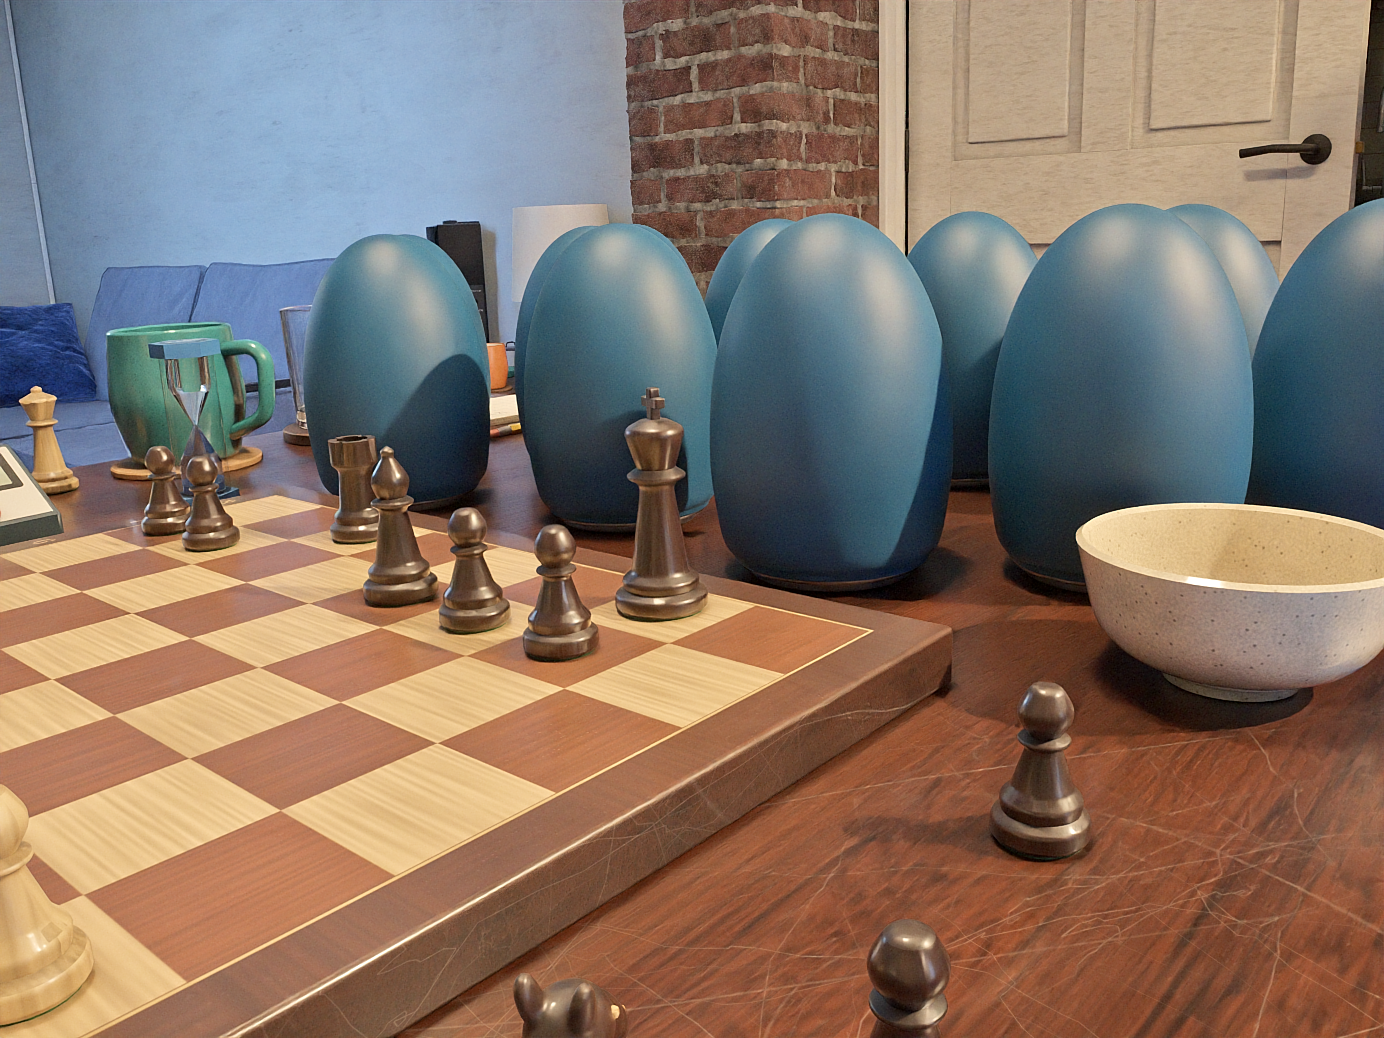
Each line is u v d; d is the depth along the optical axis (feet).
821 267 1.439
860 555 1.480
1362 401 1.416
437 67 9.640
